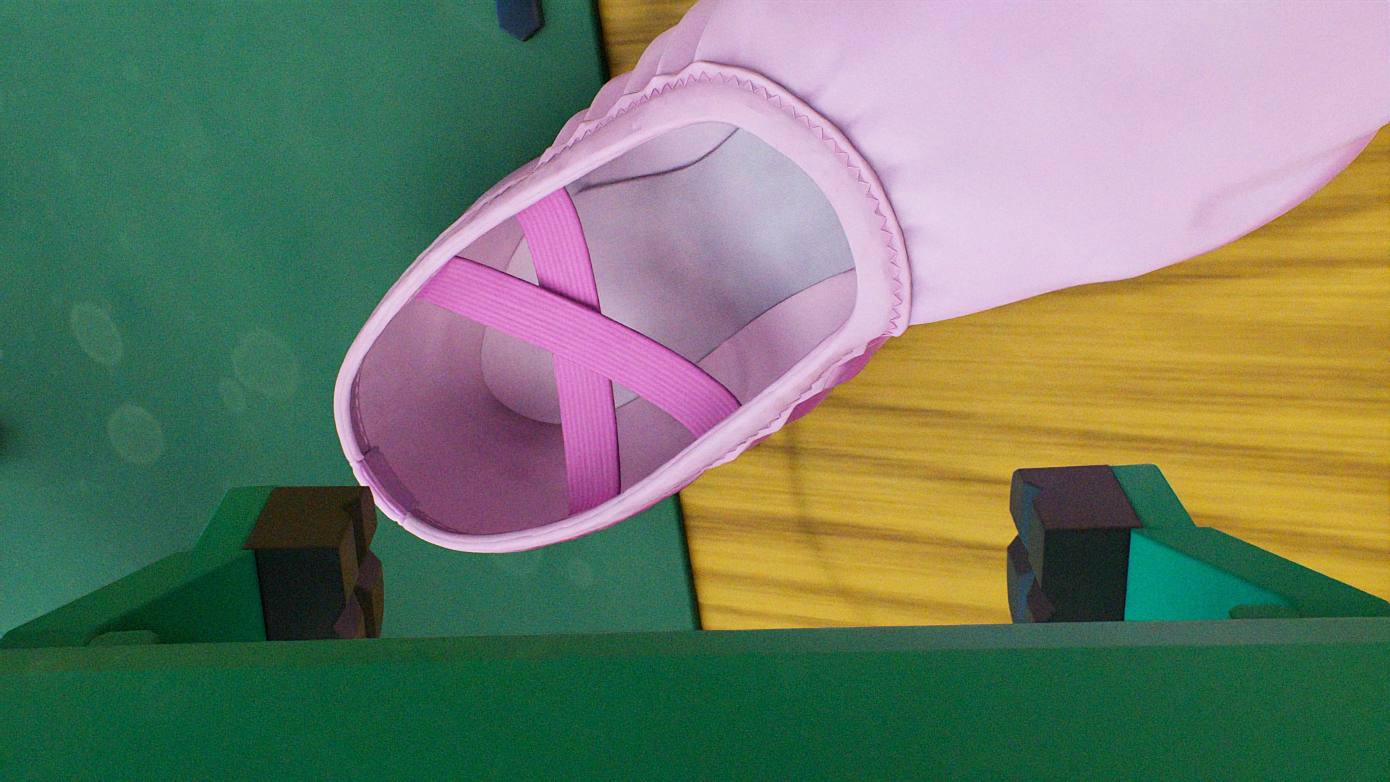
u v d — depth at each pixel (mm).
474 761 111
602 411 276
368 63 305
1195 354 258
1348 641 121
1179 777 107
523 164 298
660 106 236
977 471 284
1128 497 164
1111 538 159
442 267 271
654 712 115
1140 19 208
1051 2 210
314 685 120
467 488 302
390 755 112
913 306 230
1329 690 115
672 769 109
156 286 355
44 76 345
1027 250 223
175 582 152
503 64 292
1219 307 253
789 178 265
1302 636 122
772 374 280
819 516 303
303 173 323
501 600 345
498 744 112
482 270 272
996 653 121
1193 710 114
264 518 166
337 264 329
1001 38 213
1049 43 211
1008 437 279
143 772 111
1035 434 276
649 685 118
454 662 122
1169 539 155
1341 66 209
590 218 289
